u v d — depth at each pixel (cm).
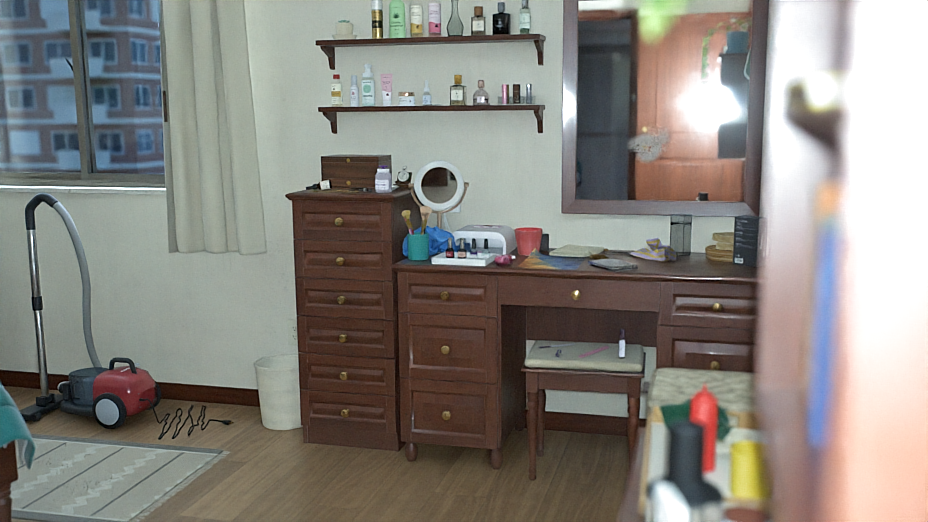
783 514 69.2
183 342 414.3
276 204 391.1
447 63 362.0
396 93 369.4
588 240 359.3
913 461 40.6
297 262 348.6
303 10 373.6
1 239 430.4
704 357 305.3
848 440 41.2
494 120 361.0
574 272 310.1
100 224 415.1
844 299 41.5
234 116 366.0
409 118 369.7
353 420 353.8
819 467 78.2
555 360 314.9
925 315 39.5
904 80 38.2
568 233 360.9
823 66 94.2
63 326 429.6
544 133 356.8
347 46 368.7
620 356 315.5
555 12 348.0
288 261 394.1
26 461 273.9
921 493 40.8
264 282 398.7
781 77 95.4
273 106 384.0
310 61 376.5
